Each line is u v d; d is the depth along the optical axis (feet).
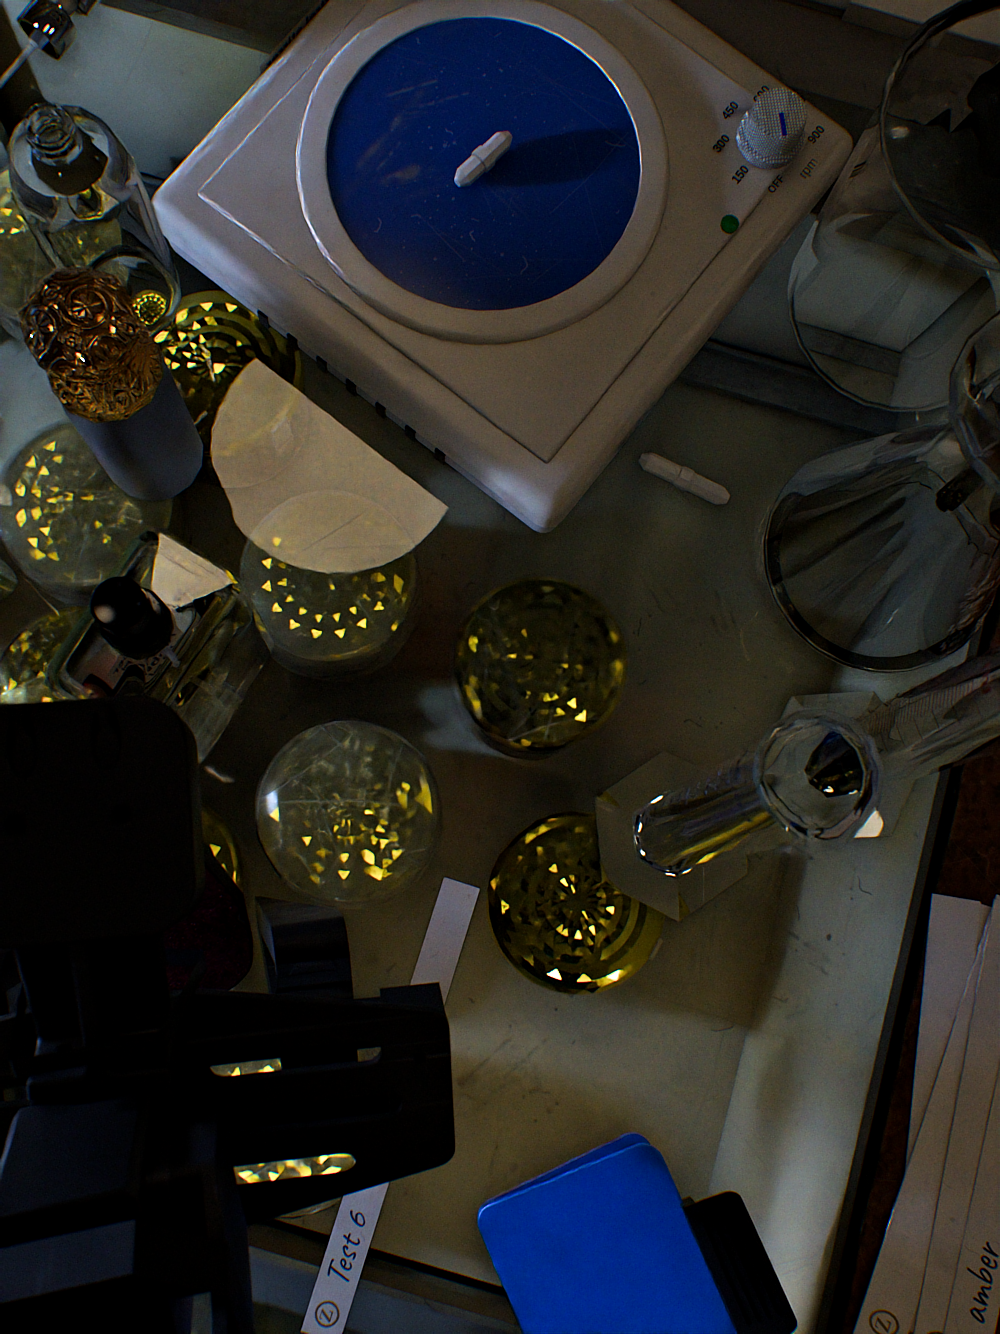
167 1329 0.905
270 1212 1.154
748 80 1.684
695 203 1.643
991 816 1.674
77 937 0.922
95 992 0.946
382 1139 1.149
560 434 1.586
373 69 1.645
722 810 1.162
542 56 1.657
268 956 1.398
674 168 1.650
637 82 1.655
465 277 1.604
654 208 1.627
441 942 1.614
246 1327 0.889
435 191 1.621
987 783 1.681
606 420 1.600
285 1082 1.121
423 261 1.605
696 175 1.650
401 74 1.645
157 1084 0.976
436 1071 1.137
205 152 1.637
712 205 1.644
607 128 1.645
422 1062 1.133
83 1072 0.970
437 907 1.621
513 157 1.633
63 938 0.921
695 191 1.646
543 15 1.665
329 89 1.635
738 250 1.645
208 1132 0.936
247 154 1.629
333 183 1.617
